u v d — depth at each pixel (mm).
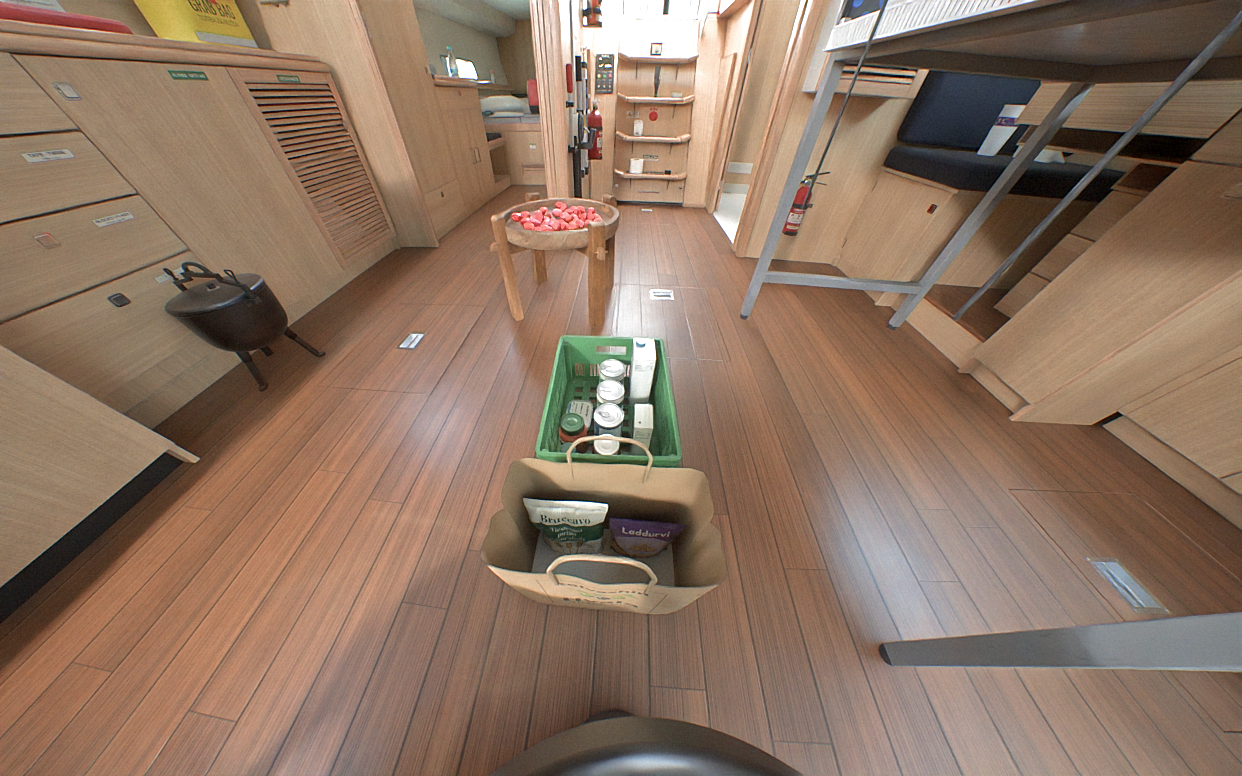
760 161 1488
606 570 613
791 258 1761
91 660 468
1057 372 779
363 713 446
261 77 1009
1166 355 668
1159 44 460
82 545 592
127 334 756
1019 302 1055
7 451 479
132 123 728
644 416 728
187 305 772
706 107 2258
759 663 500
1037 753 406
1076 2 293
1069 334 758
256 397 944
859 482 749
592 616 555
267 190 1076
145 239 776
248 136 995
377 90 1313
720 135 2175
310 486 728
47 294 625
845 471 773
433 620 543
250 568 589
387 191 1650
